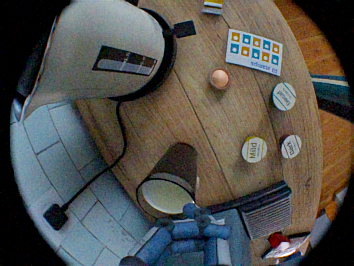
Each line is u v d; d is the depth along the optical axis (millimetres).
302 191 281
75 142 285
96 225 243
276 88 201
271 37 196
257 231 281
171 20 217
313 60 816
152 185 194
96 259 192
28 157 161
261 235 287
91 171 299
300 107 227
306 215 305
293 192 286
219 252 78
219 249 81
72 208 213
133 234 321
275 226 271
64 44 64
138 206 373
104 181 324
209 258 75
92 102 294
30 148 170
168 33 192
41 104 92
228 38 212
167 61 227
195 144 286
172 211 204
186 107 267
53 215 152
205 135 278
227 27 207
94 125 312
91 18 73
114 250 244
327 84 370
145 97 272
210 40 221
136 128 296
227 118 261
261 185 293
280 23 181
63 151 246
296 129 241
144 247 72
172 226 96
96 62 104
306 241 350
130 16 116
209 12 194
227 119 261
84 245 190
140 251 67
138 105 280
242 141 269
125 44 124
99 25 83
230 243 203
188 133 282
